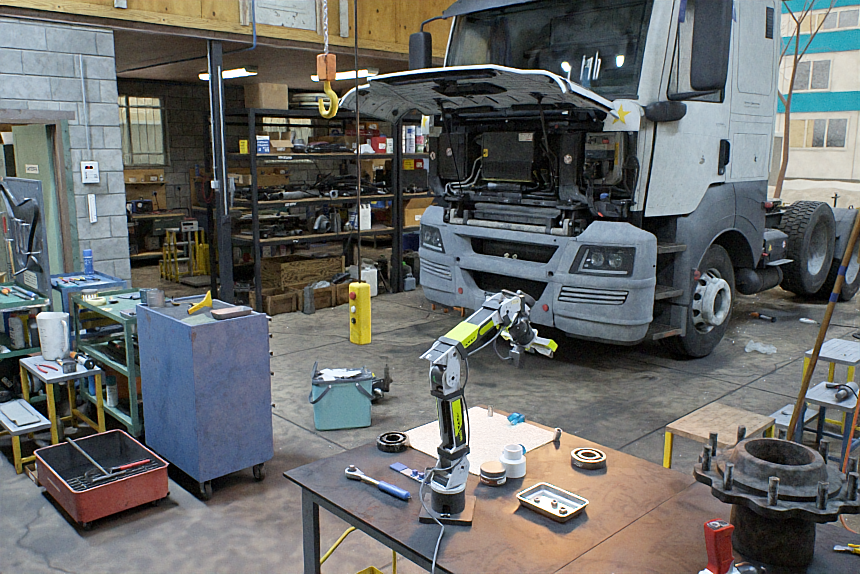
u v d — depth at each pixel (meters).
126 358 4.265
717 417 3.685
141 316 4.032
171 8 6.753
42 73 6.107
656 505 2.049
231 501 3.836
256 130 12.842
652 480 2.202
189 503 3.813
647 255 5.471
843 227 8.506
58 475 3.608
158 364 3.945
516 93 5.536
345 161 9.697
